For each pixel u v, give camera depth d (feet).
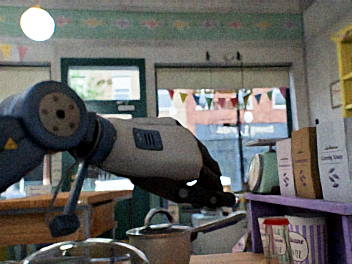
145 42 18.702
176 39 19.024
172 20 19.116
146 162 1.615
